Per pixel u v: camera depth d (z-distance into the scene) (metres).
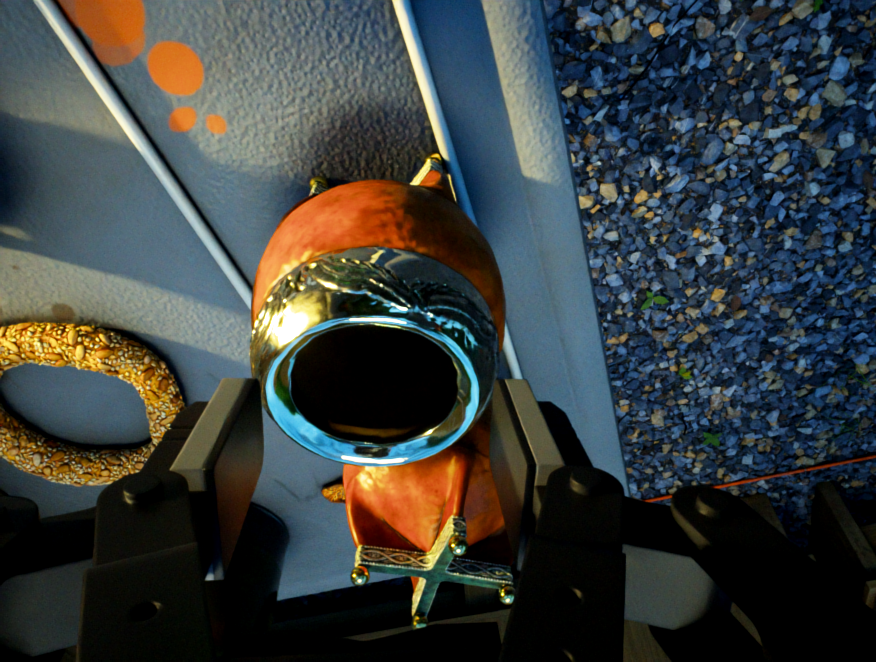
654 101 1.019
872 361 1.419
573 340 0.338
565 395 0.365
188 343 0.327
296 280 0.187
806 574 0.085
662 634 0.101
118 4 0.226
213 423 0.115
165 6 0.228
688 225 1.166
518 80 0.250
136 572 0.072
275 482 0.403
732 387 1.454
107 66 0.240
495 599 1.680
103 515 0.088
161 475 0.098
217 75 0.244
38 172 0.265
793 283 1.270
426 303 0.182
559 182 0.279
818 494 1.689
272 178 0.272
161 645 0.063
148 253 0.292
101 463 0.363
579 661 0.064
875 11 0.947
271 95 0.249
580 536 0.089
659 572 0.096
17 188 0.269
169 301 0.310
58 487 0.395
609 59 0.976
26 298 0.305
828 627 0.076
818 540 1.777
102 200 0.274
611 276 1.228
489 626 0.076
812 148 1.085
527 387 0.136
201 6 0.228
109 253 0.291
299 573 0.472
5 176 0.265
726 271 1.241
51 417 0.356
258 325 0.191
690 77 0.997
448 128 0.261
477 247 0.211
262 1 0.228
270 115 0.254
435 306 0.182
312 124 0.258
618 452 0.402
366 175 0.273
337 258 0.186
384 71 0.246
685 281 1.255
